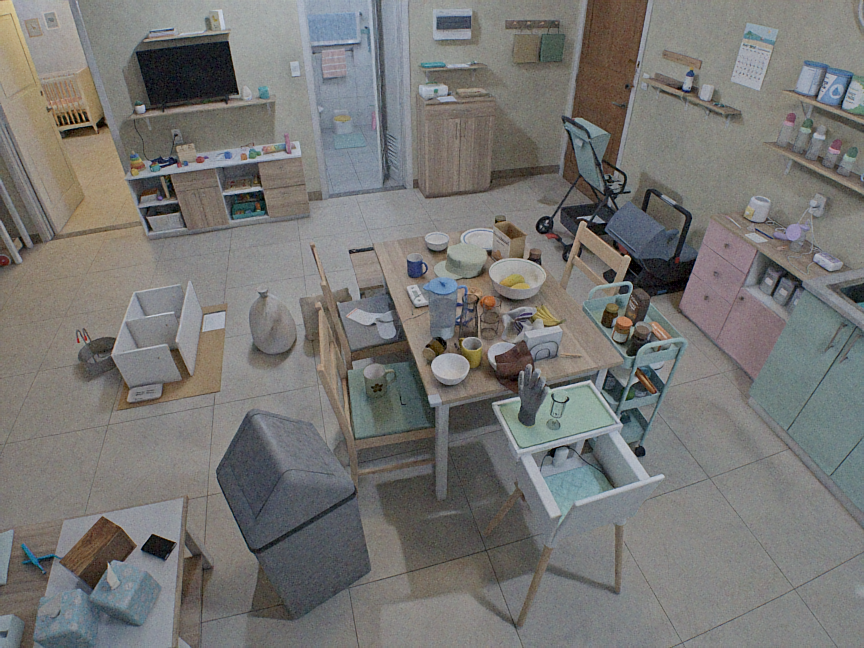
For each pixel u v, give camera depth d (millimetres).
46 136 4281
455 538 2085
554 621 1806
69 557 1401
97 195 5027
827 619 1742
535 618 1817
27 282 3683
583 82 4528
